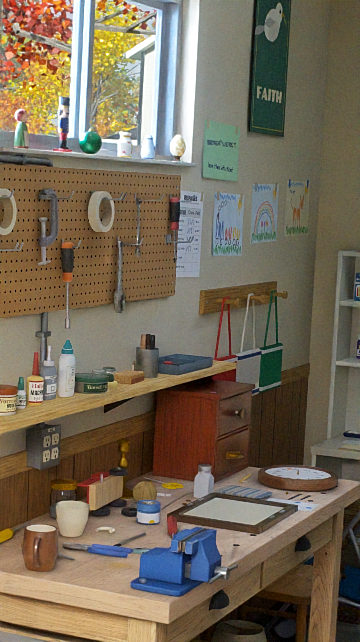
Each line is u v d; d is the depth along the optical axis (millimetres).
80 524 3513
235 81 4754
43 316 3628
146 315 4253
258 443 5284
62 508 3503
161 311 4353
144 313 4238
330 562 4334
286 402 5547
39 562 3186
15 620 3244
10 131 3555
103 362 4009
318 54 5544
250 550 3483
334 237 5691
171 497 4028
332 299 5714
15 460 3577
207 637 4696
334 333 5514
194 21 4425
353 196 5646
